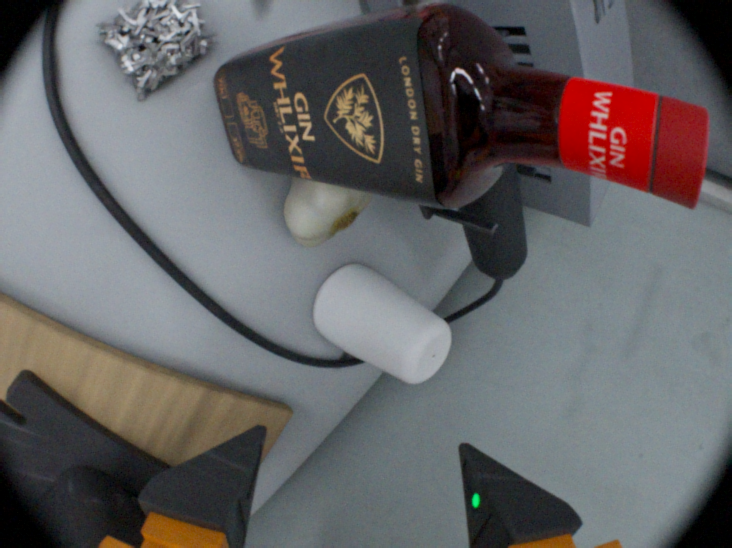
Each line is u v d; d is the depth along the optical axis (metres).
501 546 0.080
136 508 0.146
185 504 0.075
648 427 0.199
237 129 0.139
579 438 0.224
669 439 0.183
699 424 0.173
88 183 0.118
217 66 0.141
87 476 0.126
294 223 0.171
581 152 0.056
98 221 0.130
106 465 0.142
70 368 0.127
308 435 0.278
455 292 0.361
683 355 0.213
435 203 0.085
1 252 0.098
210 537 0.071
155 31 0.108
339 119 0.092
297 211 0.169
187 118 0.142
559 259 0.329
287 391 0.245
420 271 0.298
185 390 0.176
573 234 0.339
